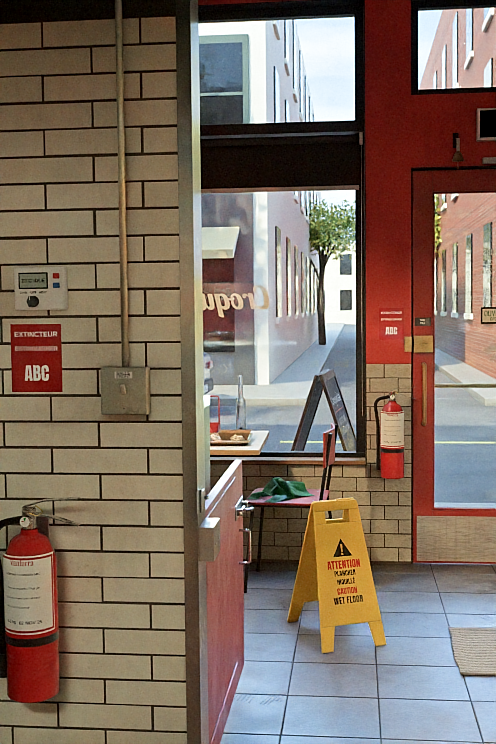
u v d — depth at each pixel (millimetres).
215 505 2859
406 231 5179
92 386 2397
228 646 3170
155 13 2322
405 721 3297
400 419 5110
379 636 4032
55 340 2397
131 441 2396
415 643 4055
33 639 2301
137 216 2358
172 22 2320
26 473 2433
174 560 2403
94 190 2366
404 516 5278
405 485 5265
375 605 4064
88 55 2346
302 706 3431
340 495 5307
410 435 5249
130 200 2358
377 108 5154
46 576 2311
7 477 2435
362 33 5227
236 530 3399
